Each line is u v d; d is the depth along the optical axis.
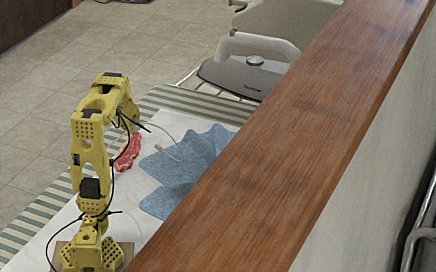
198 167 1.603
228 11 4.394
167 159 1.626
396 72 1.212
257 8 2.112
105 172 1.306
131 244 1.394
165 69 3.828
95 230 1.313
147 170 1.594
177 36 4.129
